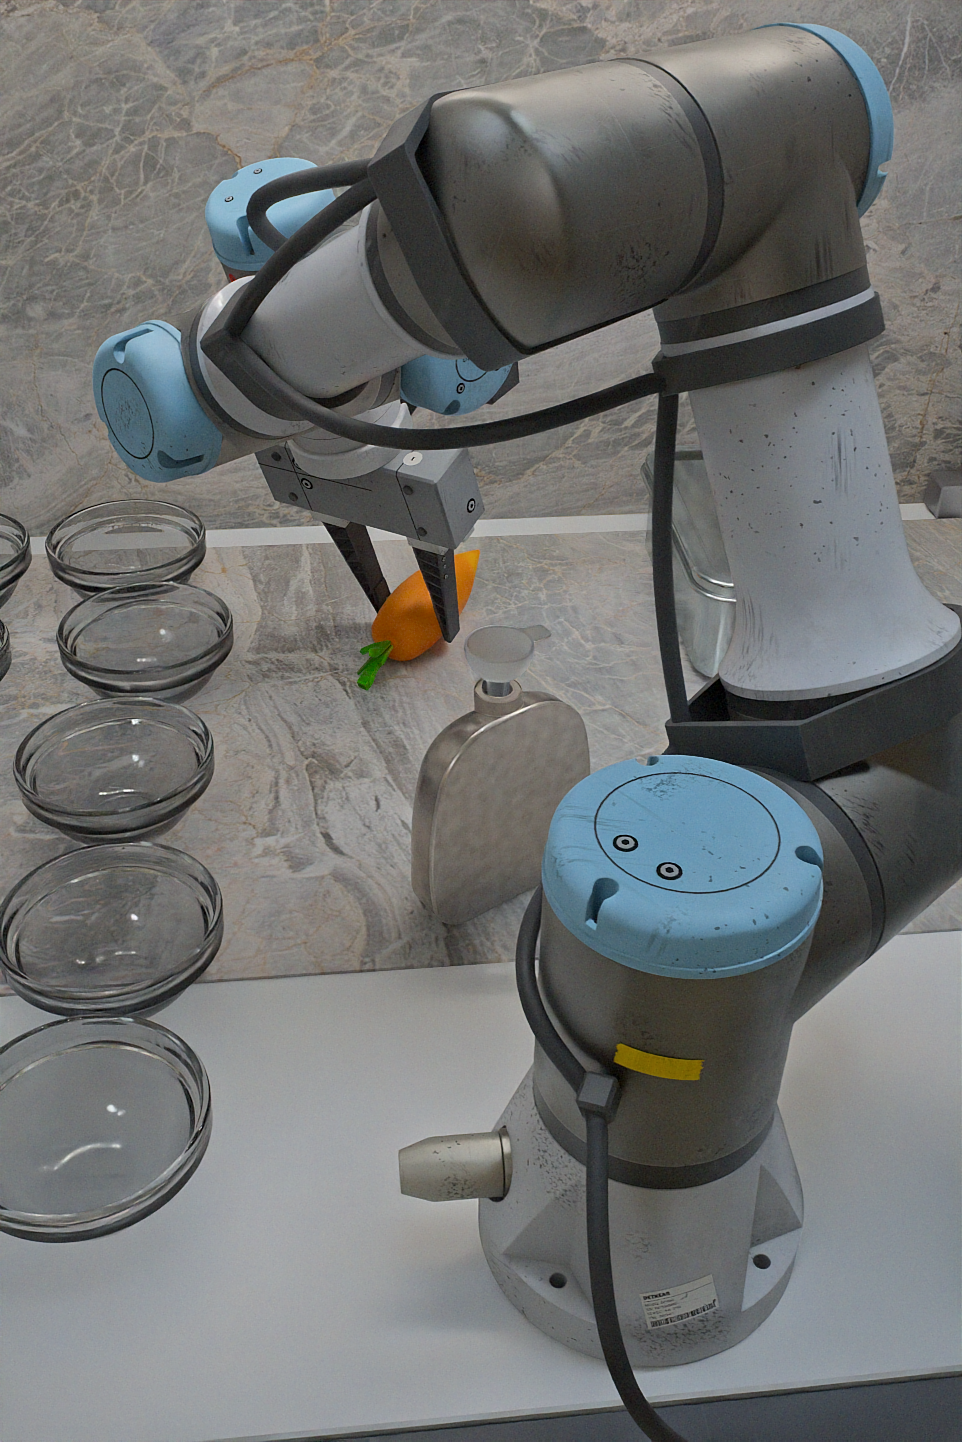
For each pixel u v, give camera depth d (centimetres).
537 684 88.5
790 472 49.3
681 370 48.8
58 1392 52.1
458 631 90.5
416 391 63.8
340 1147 60.9
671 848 45.6
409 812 78.4
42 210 89.7
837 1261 56.9
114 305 93.7
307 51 86.0
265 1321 54.5
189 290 93.7
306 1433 51.1
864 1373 53.2
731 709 54.5
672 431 49.8
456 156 40.6
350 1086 63.6
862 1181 60.0
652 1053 46.0
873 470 50.0
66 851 75.4
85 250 91.4
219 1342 53.7
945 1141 61.7
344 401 55.5
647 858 45.2
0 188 88.7
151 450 57.9
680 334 49.1
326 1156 60.6
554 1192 51.9
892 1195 59.4
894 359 102.1
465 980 68.8
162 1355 53.3
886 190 94.9
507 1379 52.8
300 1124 61.9
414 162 41.0
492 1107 62.8
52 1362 53.0
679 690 52.2
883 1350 53.9
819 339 47.3
